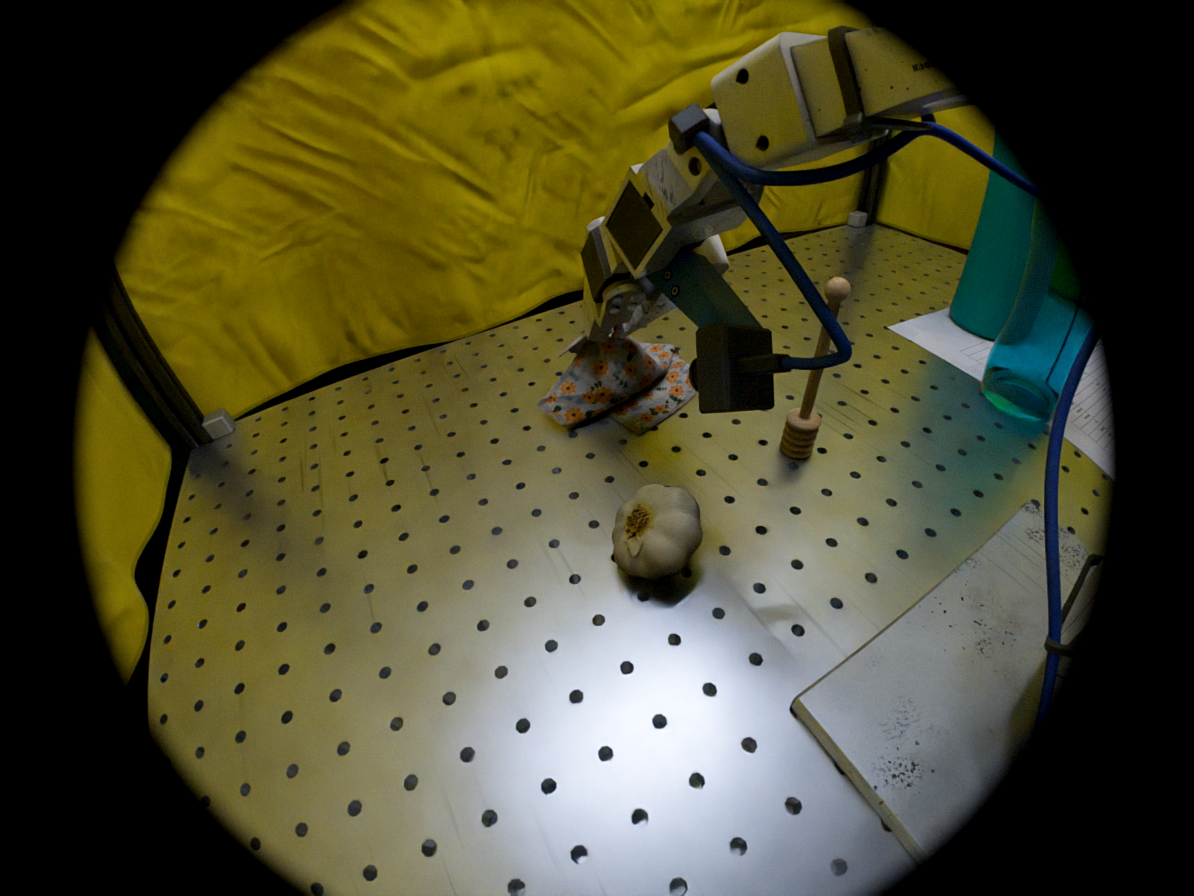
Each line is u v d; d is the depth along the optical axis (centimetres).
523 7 31.7
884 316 39.7
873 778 14.4
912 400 30.7
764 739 16.8
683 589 22.0
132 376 40.8
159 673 20.4
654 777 16.2
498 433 32.5
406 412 36.2
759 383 19.3
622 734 17.5
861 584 21.1
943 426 28.4
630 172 17.1
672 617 21.0
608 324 24.7
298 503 29.2
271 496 30.0
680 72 40.5
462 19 29.5
